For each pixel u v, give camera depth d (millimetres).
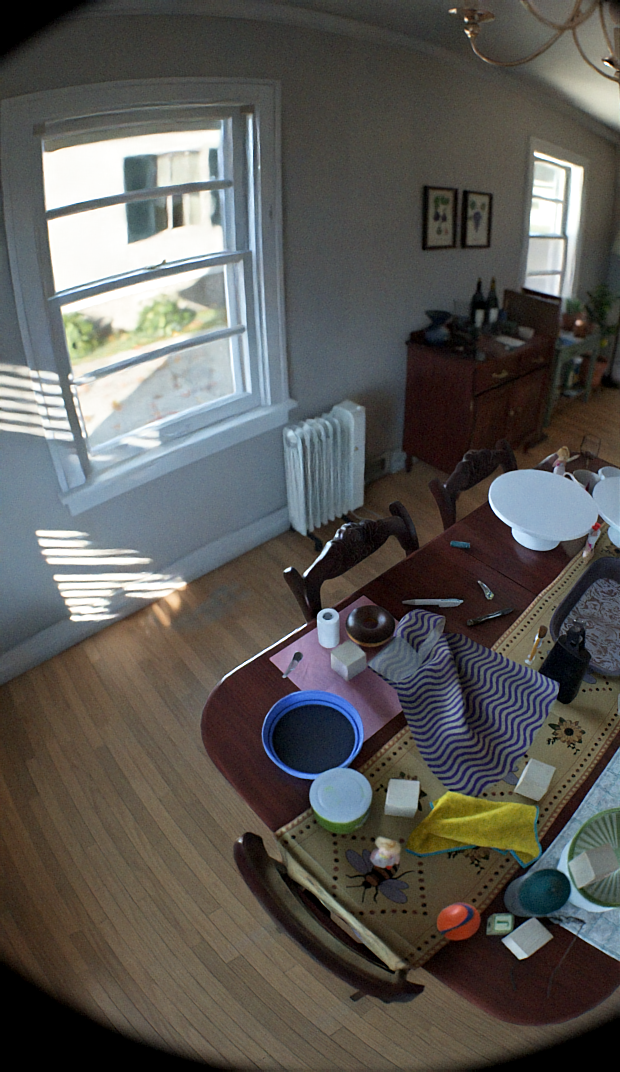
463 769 812
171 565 2164
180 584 2233
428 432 2727
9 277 1183
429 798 769
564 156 2811
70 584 1832
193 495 2108
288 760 830
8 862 1094
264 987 918
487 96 2101
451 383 2469
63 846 1203
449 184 2269
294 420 2326
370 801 697
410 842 691
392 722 901
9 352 1299
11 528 1551
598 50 1271
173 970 925
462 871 653
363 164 1876
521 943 501
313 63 1441
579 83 1874
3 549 1553
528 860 653
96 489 1701
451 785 787
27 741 1510
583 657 854
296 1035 787
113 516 1864
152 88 1131
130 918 1046
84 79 971
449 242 2456
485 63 1873
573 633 853
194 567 2252
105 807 1357
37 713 1621
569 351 3319
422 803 762
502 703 922
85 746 1541
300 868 694
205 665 1896
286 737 868
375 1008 870
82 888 1094
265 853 679
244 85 1327
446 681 960
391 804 717
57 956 865
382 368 2579
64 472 1617
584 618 1085
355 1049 751
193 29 1077
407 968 600
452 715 879
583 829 621
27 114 912
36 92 881
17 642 1728
